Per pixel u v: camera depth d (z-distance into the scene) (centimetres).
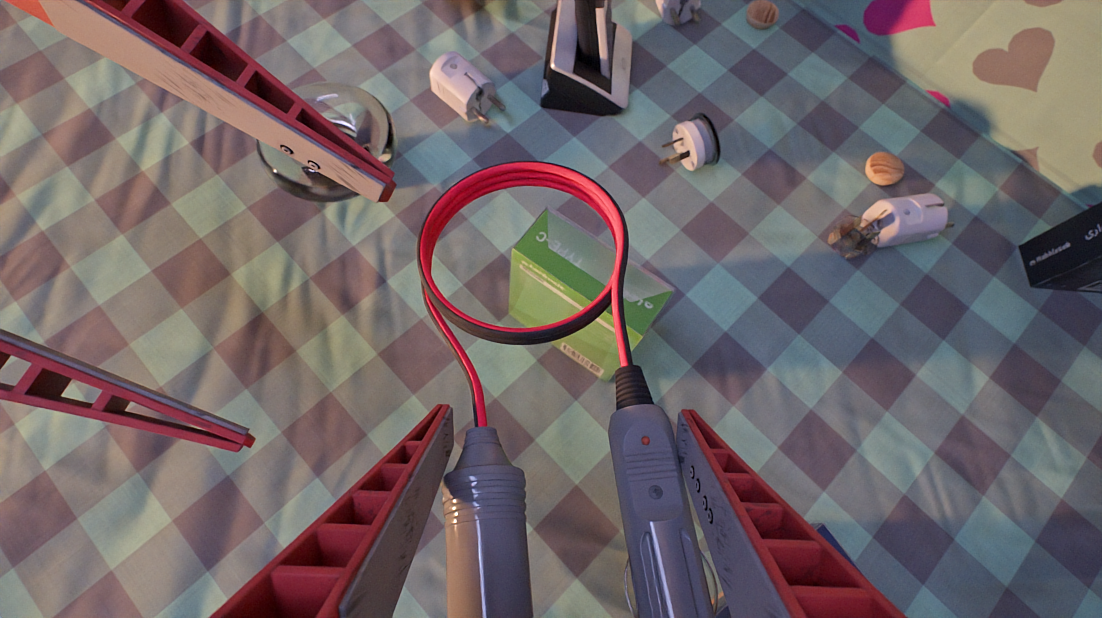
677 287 42.5
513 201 44.4
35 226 41.1
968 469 38.9
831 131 48.9
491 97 45.3
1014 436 40.0
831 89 50.7
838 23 53.1
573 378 39.5
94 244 40.8
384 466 13.5
